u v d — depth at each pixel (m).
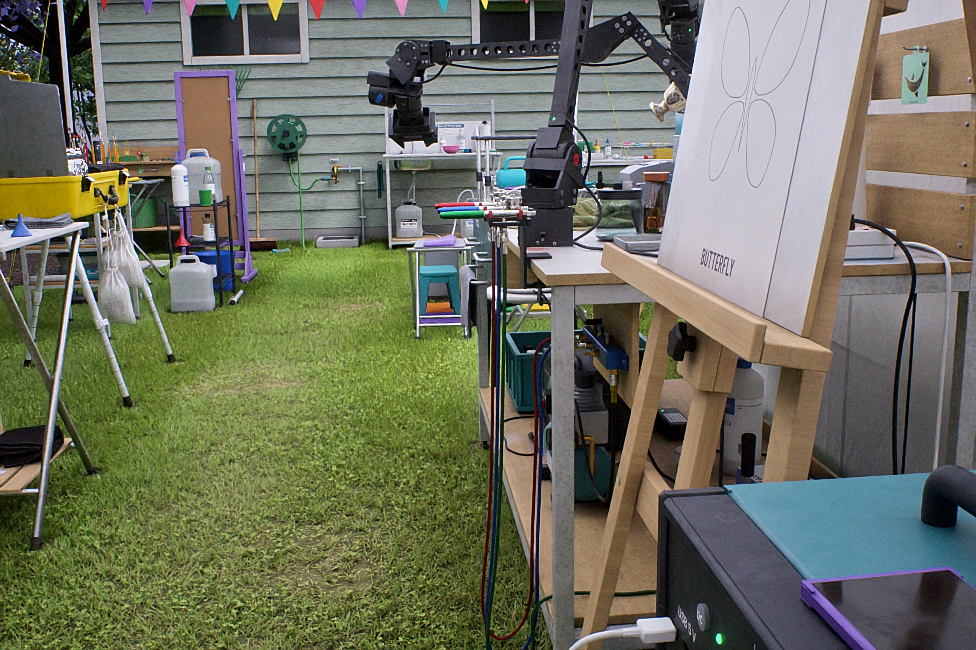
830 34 0.810
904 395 2.036
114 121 8.208
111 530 2.361
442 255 5.531
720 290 0.992
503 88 8.449
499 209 1.534
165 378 3.883
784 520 0.507
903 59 1.552
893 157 1.632
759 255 0.901
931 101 1.883
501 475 1.524
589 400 1.890
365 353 4.281
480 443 3.015
